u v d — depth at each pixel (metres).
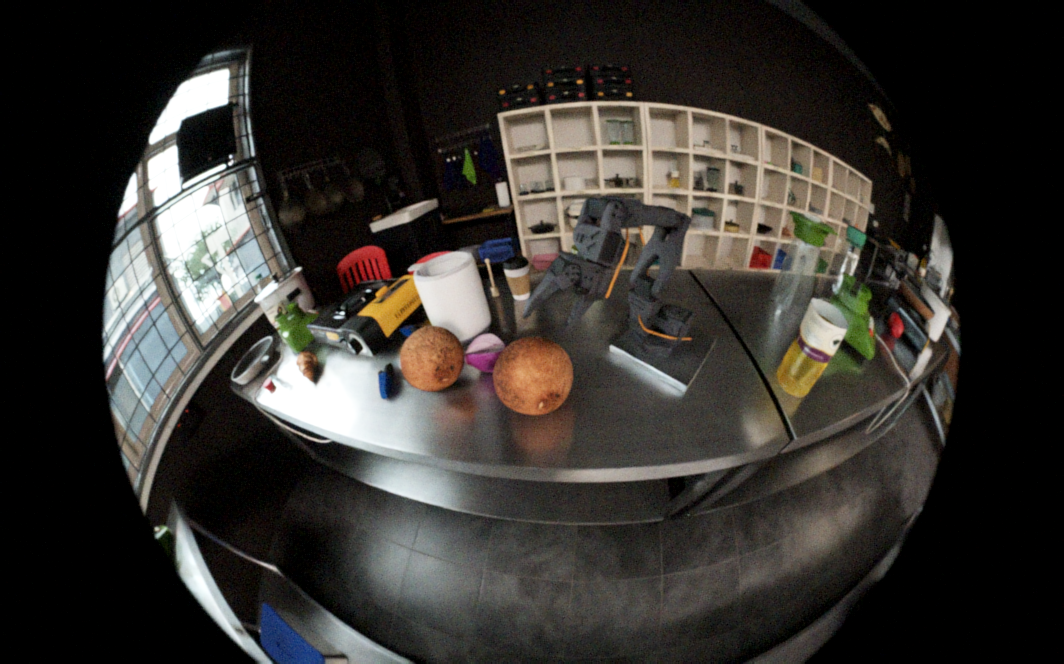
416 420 0.405
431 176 2.247
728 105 1.364
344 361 0.575
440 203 2.478
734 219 2.123
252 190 0.687
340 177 1.298
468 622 0.524
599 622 0.490
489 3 1.006
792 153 1.378
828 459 0.504
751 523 0.610
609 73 1.305
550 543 0.787
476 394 0.438
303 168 0.967
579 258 0.287
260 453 0.730
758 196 1.655
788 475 0.565
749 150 1.498
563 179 2.077
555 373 0.326
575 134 1.937
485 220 2.619
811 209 1.527
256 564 0.371
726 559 0.539
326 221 1.260
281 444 0.884
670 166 1.963
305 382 0.527
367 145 1.476
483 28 1.235
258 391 0.519
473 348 0.466
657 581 0.573
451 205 2.535
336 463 0.932
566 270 0.283
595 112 1.559
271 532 0.593
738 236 1.966
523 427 0.373
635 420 0.350
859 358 0.272
